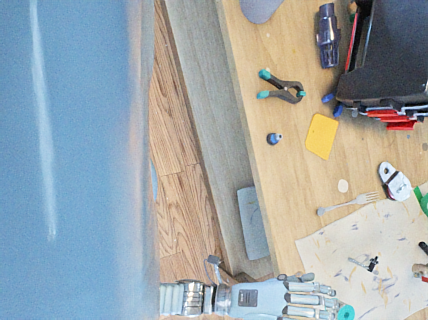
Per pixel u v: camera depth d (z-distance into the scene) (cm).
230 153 127.9
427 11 51.6
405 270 87.6
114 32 6.6
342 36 72.0
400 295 87.7
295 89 68.1
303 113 69.7
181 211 146.9
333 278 77.5
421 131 85.1
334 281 77.7
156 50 136.0
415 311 90.8
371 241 81.4
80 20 5.6
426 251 87.7
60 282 5.4
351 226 78.2
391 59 56.5
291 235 71.5
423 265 86.0
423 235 89.2
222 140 126.1
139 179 8.2
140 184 8.3
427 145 86.5
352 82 62.7
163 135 140.5
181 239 148.2
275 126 67.3
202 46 119.4
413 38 53.4
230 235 131.4
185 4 115.5
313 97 70.4
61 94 5.3
